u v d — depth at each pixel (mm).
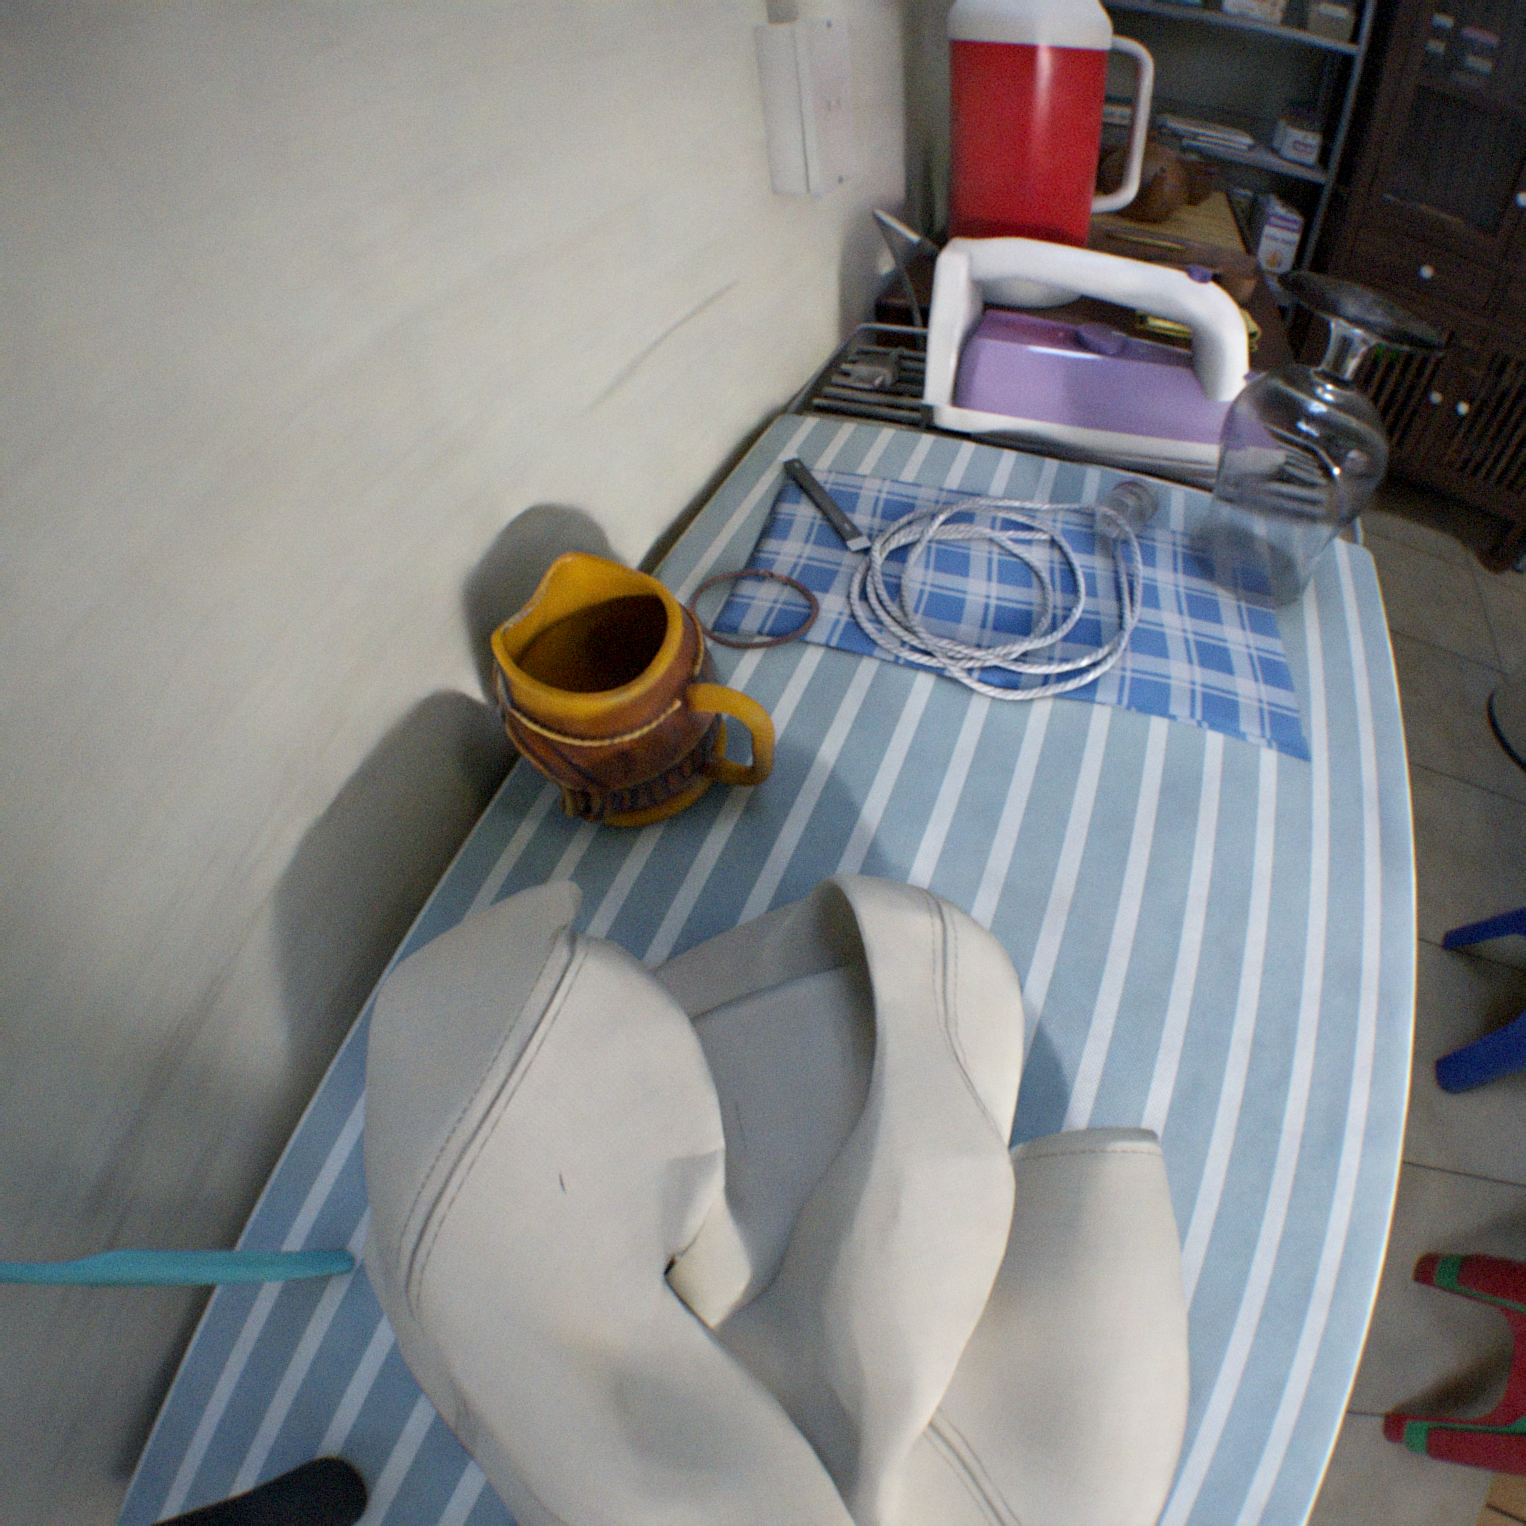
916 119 587
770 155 380
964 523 395
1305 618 336
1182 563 363
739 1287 168
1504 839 1009
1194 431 421
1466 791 1080
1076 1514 132
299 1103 260
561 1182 150
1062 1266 164
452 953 190
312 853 248
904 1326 129
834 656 349
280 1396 172
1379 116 801
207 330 149
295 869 241
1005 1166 153
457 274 224
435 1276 127
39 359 107
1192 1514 132
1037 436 460
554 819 313
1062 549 372
